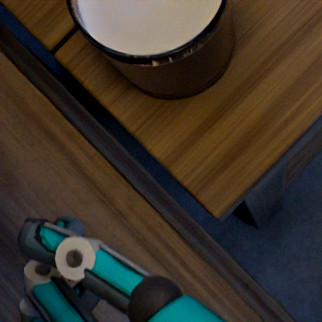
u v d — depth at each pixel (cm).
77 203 43.3
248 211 89.5
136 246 42.4
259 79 43.8
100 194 43.2
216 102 44.0
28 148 44.2
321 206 123.6
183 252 42.0
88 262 18.8
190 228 84.3
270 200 97.2
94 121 87.8
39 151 44.1
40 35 46.3
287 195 124.8
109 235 42.7
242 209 103.1
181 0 36.4
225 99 43.9
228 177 43.2
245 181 43.0
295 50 43.7
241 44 44.2
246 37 44.3
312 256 122.7
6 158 44.3
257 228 122.3
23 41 109.6
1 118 44.8
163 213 85.0
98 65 45.4
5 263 43.4
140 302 18.1
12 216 43.8
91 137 87.5
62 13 46.3
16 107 44.7
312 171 124.7
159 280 18.4
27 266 20.4
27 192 43.8
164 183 128.2
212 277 41.5
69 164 43.7
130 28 36.6
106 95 45.0
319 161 124.8
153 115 44.4
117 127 130.9
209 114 43.9
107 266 18.8
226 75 44.1
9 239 43.6
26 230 19.6
